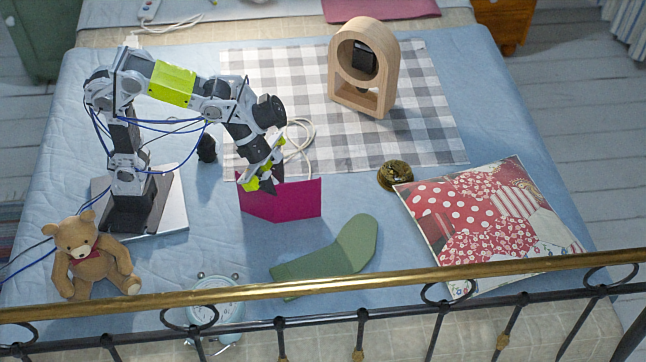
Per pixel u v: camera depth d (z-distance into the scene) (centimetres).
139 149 129.8
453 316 125.4
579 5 305.6
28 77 265.3
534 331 123.6
